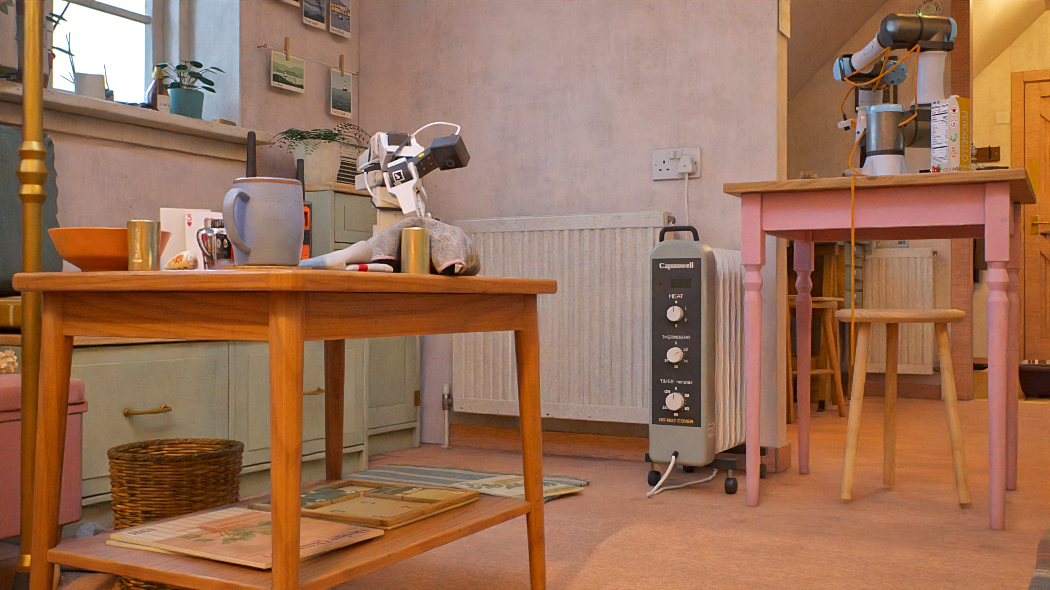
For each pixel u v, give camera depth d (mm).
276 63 3288
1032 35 7523
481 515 1504
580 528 2236
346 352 2889
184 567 1209
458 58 3502
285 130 3379
